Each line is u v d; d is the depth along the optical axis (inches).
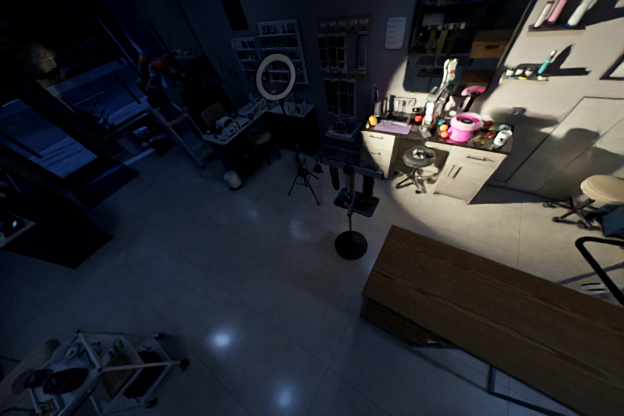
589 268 69.59
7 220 89.84
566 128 67.73
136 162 167.93
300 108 107.29
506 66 64.12
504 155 68.94
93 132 160.49
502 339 33.65
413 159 89.36
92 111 152.22
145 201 134.18
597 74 56.30
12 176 109.78
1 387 61.79
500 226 83.67
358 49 80.48
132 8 129.57
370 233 91.85
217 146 112.37
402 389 59.39
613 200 65.22
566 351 31.52
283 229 101.41
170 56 119.74
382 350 65.67
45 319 93.51
